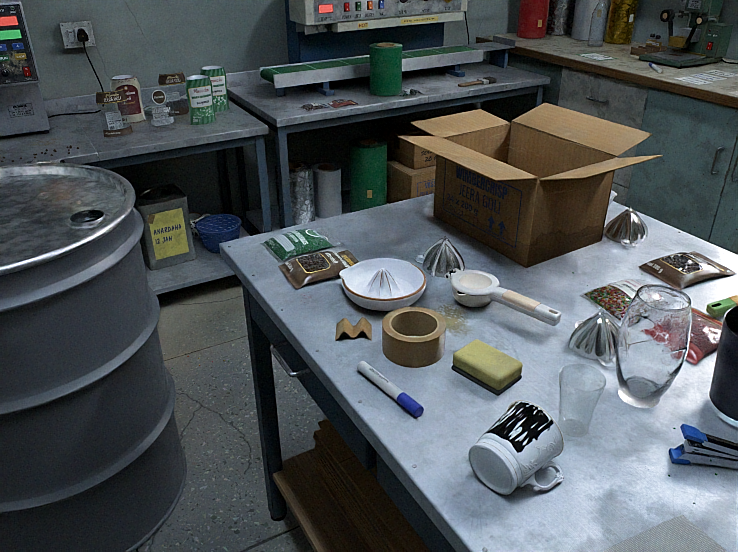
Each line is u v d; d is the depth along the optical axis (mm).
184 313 2654
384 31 3017
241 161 3106
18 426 1353
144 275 1570
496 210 1300
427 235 1403
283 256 1305
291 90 2875
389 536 1308
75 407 1405
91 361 1397
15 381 1305
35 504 1442
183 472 1880
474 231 1378
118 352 1455
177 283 2608
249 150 3124
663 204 2732
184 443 2005
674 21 3124
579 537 726
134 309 1495
